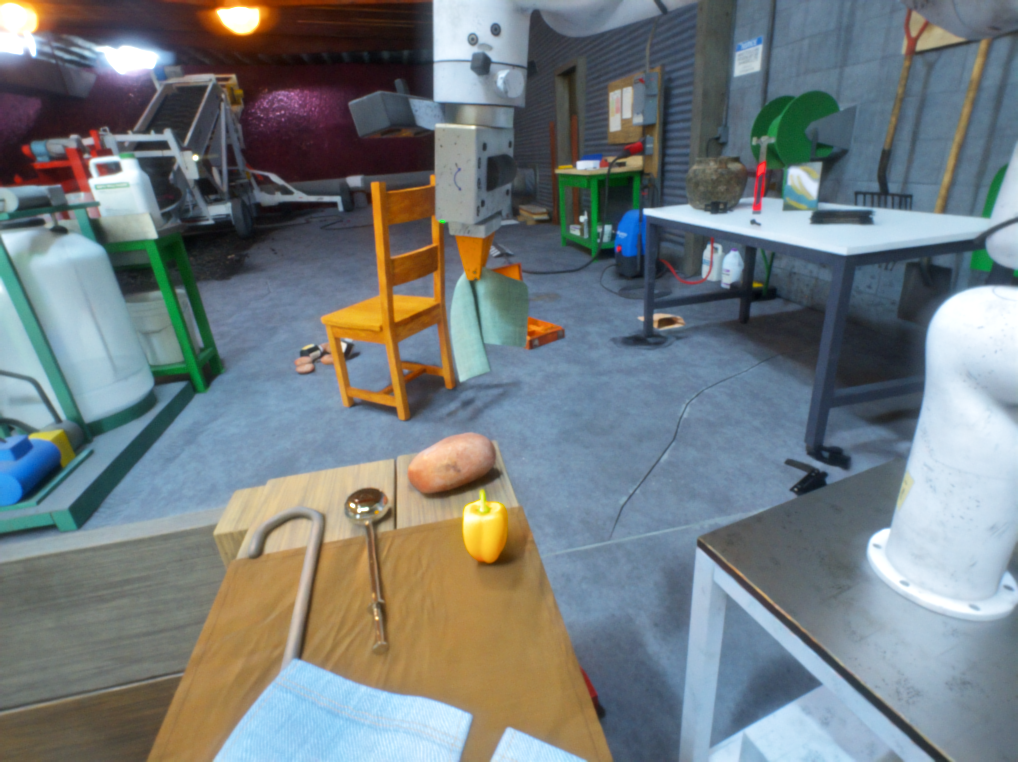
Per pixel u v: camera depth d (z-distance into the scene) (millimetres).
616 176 5068
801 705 770
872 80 2763
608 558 1507
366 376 2952
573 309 3849
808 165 2309
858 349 2754
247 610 460
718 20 3779
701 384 2515
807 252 1786
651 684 1147
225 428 2483
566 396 2510
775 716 759
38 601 641
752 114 3723
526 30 394
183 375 3205
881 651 480
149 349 2865
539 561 487
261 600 470
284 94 19614
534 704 362
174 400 2648
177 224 2849
